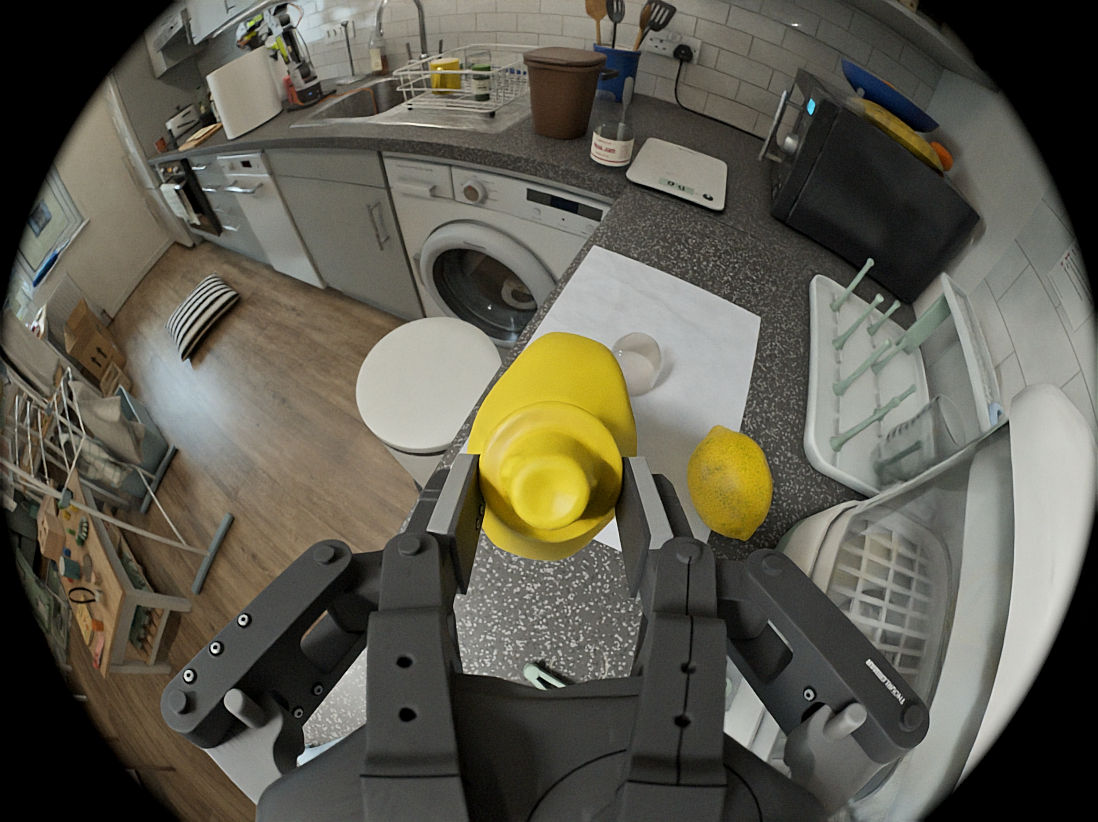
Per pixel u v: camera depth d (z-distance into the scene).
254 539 1.099
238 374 1.402
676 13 0.570
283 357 1.449
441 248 0.913
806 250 0.532
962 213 0.289
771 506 0.336
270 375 1.406
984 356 0.259
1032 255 0.161
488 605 0.291
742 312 0.446
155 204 1.476
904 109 0.310
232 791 0.548
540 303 0.932
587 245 0.482
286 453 1.259
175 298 1.640
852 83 0.377
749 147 0.722
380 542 1.149
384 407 0.704
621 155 0.543
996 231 0.244
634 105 0.776
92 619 0.433
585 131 0.656
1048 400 0.060
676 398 0.385
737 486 0.274
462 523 0.089
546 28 0.739
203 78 1.036
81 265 1.068
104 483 1.059
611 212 0.521
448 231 0.866
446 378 0.735
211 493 1.151
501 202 0.762
